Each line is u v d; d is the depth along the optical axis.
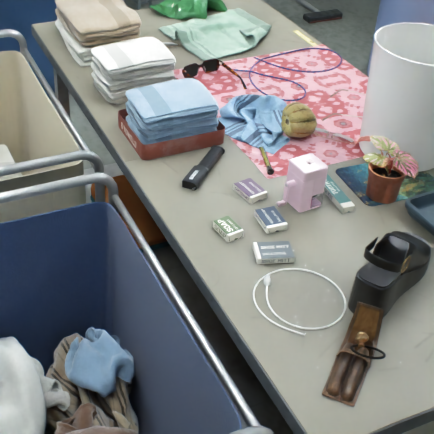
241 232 1.618
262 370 1.330
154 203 1.720
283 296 1.483
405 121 1.771
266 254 1.561
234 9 2.673
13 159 2.421
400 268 1.387
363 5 5.036
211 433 1.443
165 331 1.563
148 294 1.624
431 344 1.392
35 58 3.654
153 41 2.169
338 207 1.723
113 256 1.835
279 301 1.471
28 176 1.849
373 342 1.382
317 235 1.645
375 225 1.682
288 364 1.340
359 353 1.321
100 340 1.815
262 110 2.067
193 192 1.760
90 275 1.892
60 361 1.862
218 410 1.369
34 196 1.892
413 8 3.758
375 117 1.826
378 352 1.371
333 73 2.295
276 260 1.557
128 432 1.457
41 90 2.226
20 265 1.778
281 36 2.510
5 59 2.426
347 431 1.228
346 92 2.197
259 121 1.992
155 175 1.812
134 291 1.730
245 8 2.700
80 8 2.330
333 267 1.560
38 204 1.910
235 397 1.324
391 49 1.901
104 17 2.279
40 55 3.654
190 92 1.921
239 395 1.325
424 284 1.527
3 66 2.438
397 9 3.821
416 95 1.723
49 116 2.187
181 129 1.884
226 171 1.837
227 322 1.436
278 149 1.924
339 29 4.691
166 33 2.481
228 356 2.133
